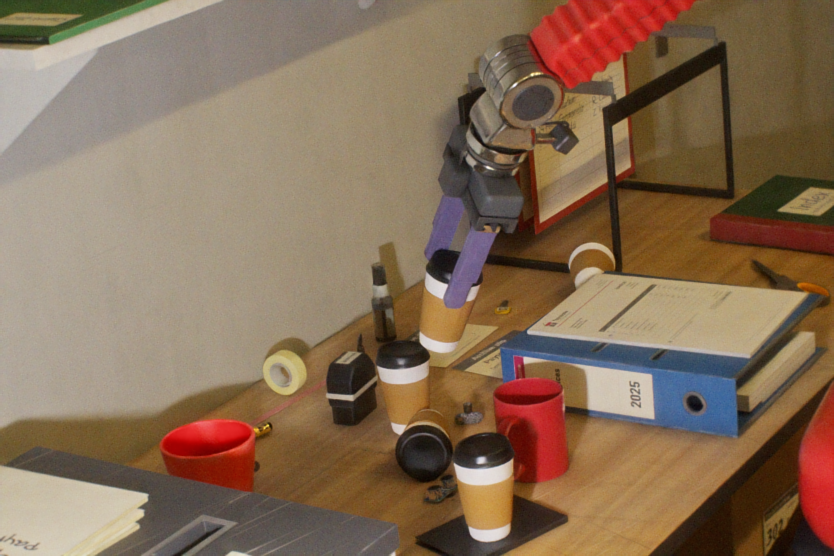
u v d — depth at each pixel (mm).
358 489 2346
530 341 2519
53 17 2039
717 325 2491
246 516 1920
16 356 2324
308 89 2732
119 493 1956
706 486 2257
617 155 3192
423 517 2260
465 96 2960
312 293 2792
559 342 2506
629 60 3448
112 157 2423
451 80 3022
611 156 2844
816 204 3025
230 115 2601
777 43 3995
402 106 2923
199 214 2572
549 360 2476
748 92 3903
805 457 2160
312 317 2798
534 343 2511
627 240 3063
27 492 1978
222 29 2567
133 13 2056
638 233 3088
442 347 2324
